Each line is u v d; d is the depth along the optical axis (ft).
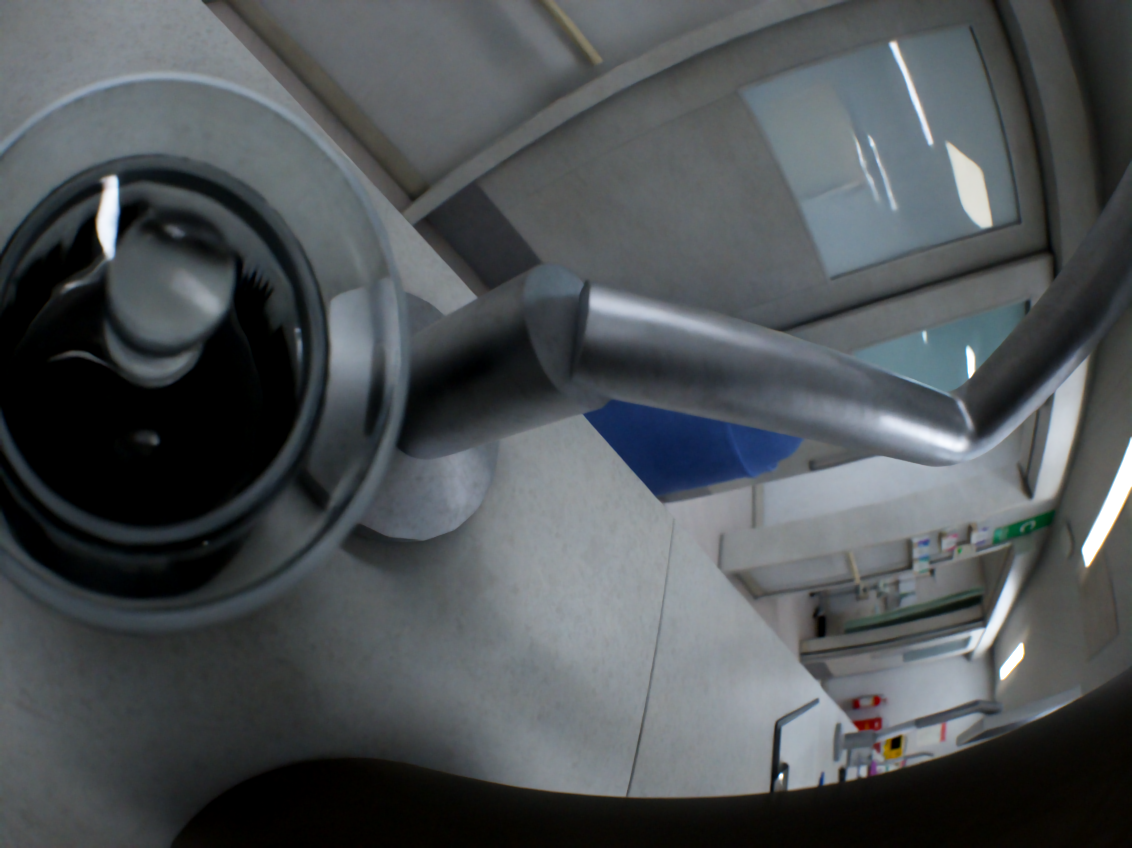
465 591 0.650
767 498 13.468
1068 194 2.717
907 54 2.861
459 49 4.033
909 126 3.447
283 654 0.420
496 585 0.699
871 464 11.893
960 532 8.348
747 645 1.471
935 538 8.692
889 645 13.431
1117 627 3.442
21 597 0.195
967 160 3.410
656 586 1.069
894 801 0.176
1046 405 5.051
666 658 1.032
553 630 0.768
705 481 5.668
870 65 3.129
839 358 0.471
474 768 0.558
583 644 0.818
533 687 0.696
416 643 0.562
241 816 0.250
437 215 5.613
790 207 4.595
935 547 8.954
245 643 0.389
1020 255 3.842
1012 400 0.435
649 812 0.275
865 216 4.413
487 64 4.151
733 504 12.178
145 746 0.251
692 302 5.871
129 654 0.279
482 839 0.242
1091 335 0.315
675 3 3.309
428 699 0.546
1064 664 5.667
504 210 5.424
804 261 5.036
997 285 4.144
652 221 5.166
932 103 3.137
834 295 5.245
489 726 0.606
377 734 0.471
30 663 0.179
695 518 9.992
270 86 0.525
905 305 4.854
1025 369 0.407
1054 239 3.328
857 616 18.101
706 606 1.263
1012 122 2.765
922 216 4.138
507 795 0.338
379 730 0.476
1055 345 0.362
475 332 0.438
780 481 13.542
